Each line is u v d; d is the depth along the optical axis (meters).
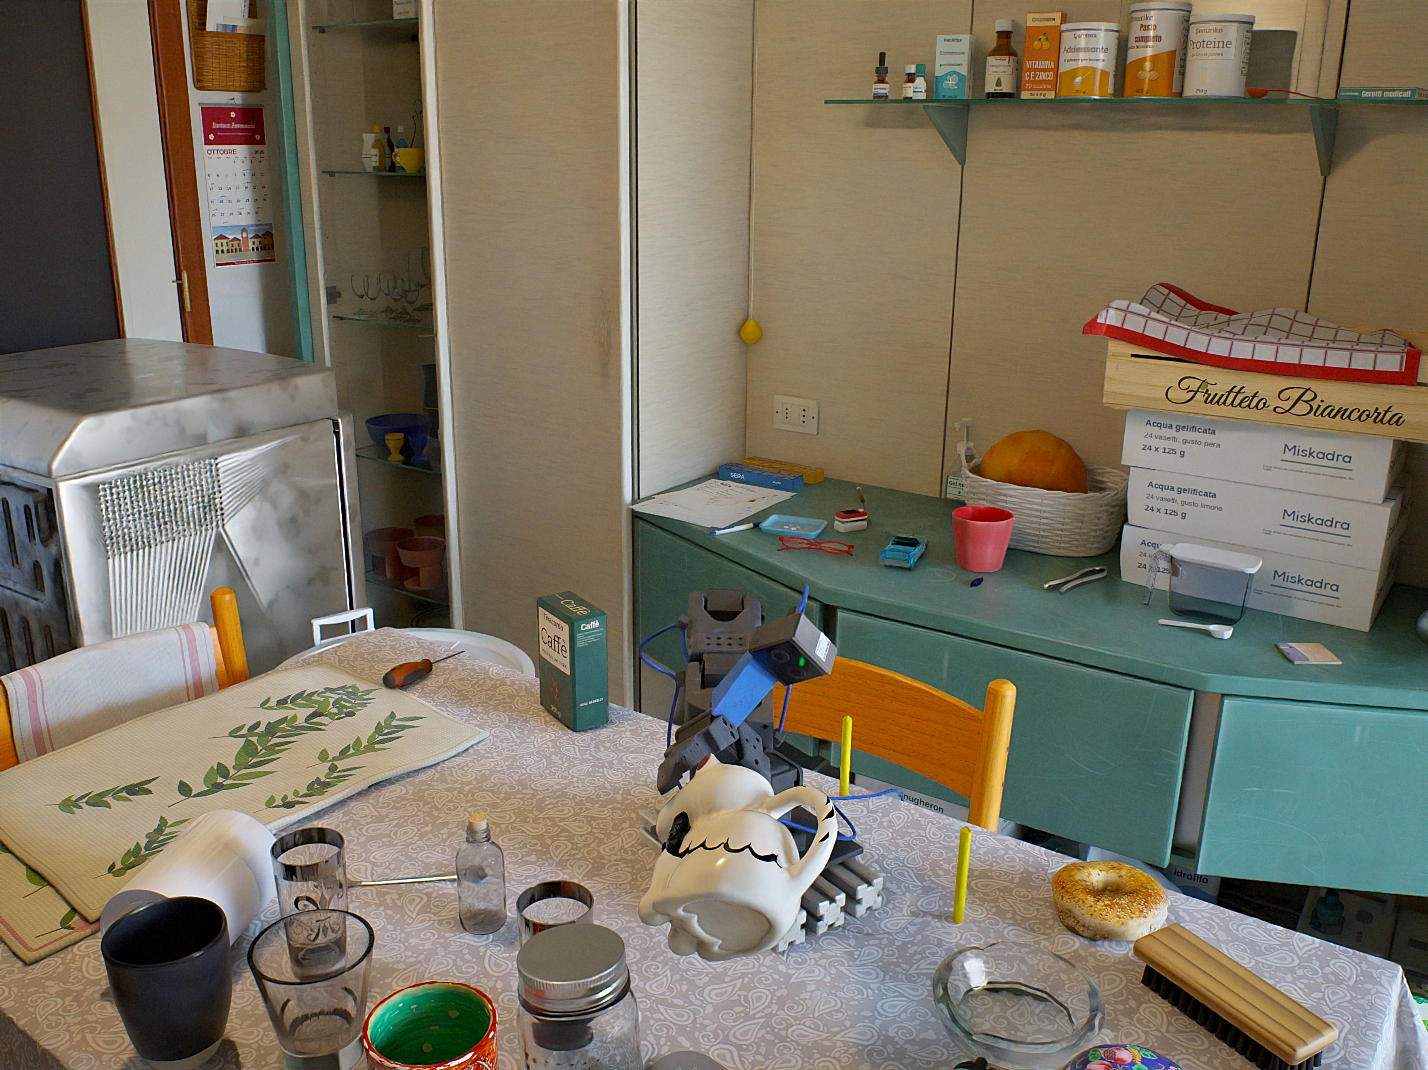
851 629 2.047
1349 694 1.698
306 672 1.482
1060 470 2.210
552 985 0.776
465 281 2.682
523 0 2.402
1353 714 1.706
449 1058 0.834
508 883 1.081
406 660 1.543
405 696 1.429
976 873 1.103
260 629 2.314
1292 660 1.769
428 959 0.977
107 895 1.025
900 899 1.064
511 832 1.162
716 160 2.565
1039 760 1.912
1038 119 2.280
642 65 2.319
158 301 2.898
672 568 2.454
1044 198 2.310
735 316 2.729
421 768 1.278
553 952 0.810
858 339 2.615
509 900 1.056
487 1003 0.801
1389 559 1.956
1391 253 1.994
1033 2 2.232
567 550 2.699
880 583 2.076
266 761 1.270
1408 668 1.751
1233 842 1.797
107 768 1.249
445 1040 0.829
